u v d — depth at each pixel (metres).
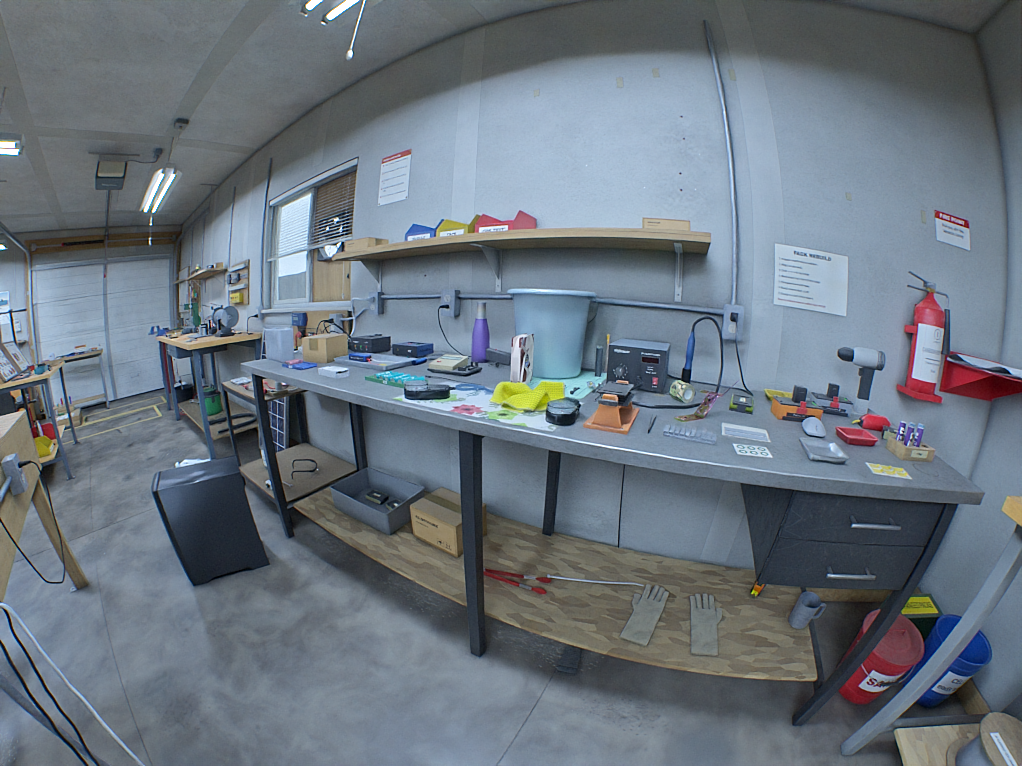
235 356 2.882
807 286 0.921
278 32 0.938
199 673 0.608
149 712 0.372
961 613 0.407
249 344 2.506
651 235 0.941
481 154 1.372
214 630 0.814
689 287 1.129
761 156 0.891
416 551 1.320
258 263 2.390
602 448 0.631
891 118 0.555
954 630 0.234
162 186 1.713
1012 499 0.191
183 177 2.237
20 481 0.327
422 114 1.461
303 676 0.775
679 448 0.610
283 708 0.626
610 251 1.231
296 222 2.101
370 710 0.717
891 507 0.402
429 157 1.490
